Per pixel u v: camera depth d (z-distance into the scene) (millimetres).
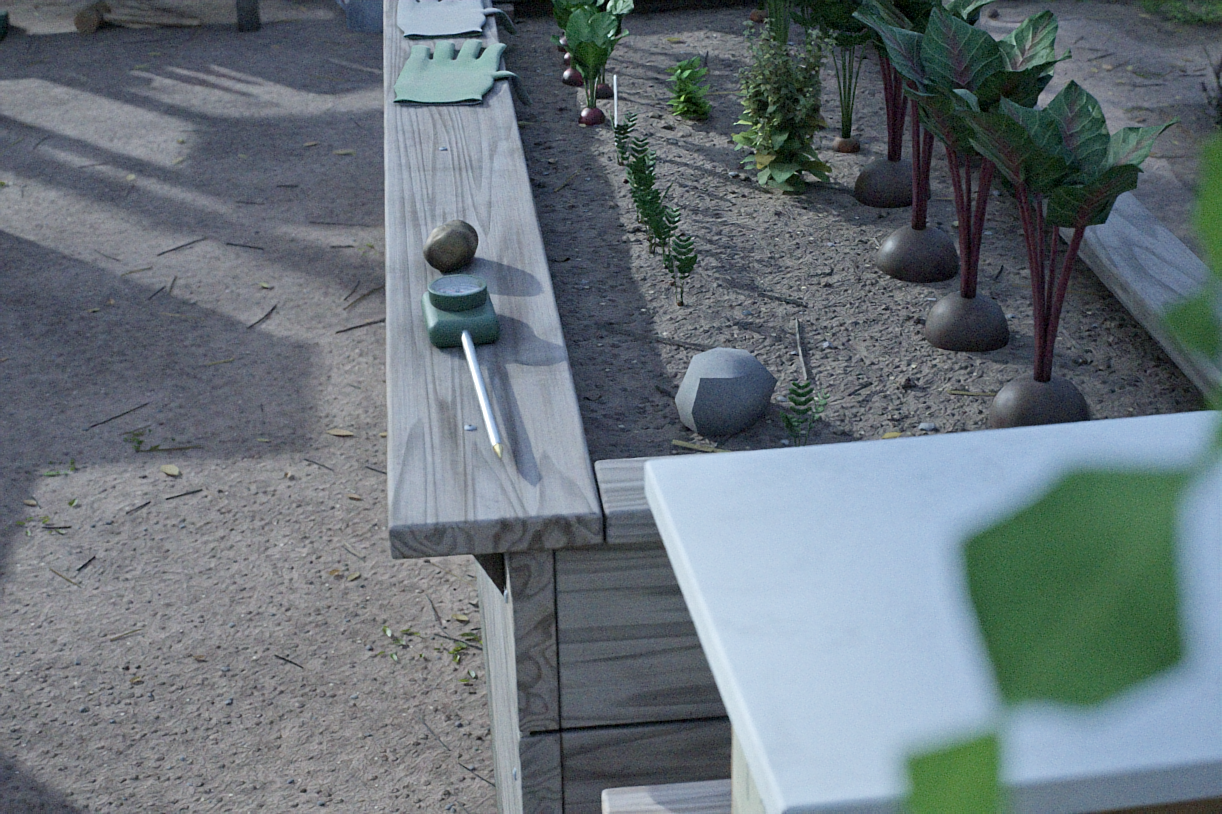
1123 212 1700
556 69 2317
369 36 5167
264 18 5367
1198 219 298
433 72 2126
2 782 2222
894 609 881
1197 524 945
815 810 753
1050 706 193
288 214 3927
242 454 2964
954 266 1715
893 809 759
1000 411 1428
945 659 843
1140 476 198
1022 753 780
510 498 1247
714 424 1432
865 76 2275
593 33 2118
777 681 830
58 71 4932
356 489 2856
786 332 1599
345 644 2475
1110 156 1381
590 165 2001
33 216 3953
